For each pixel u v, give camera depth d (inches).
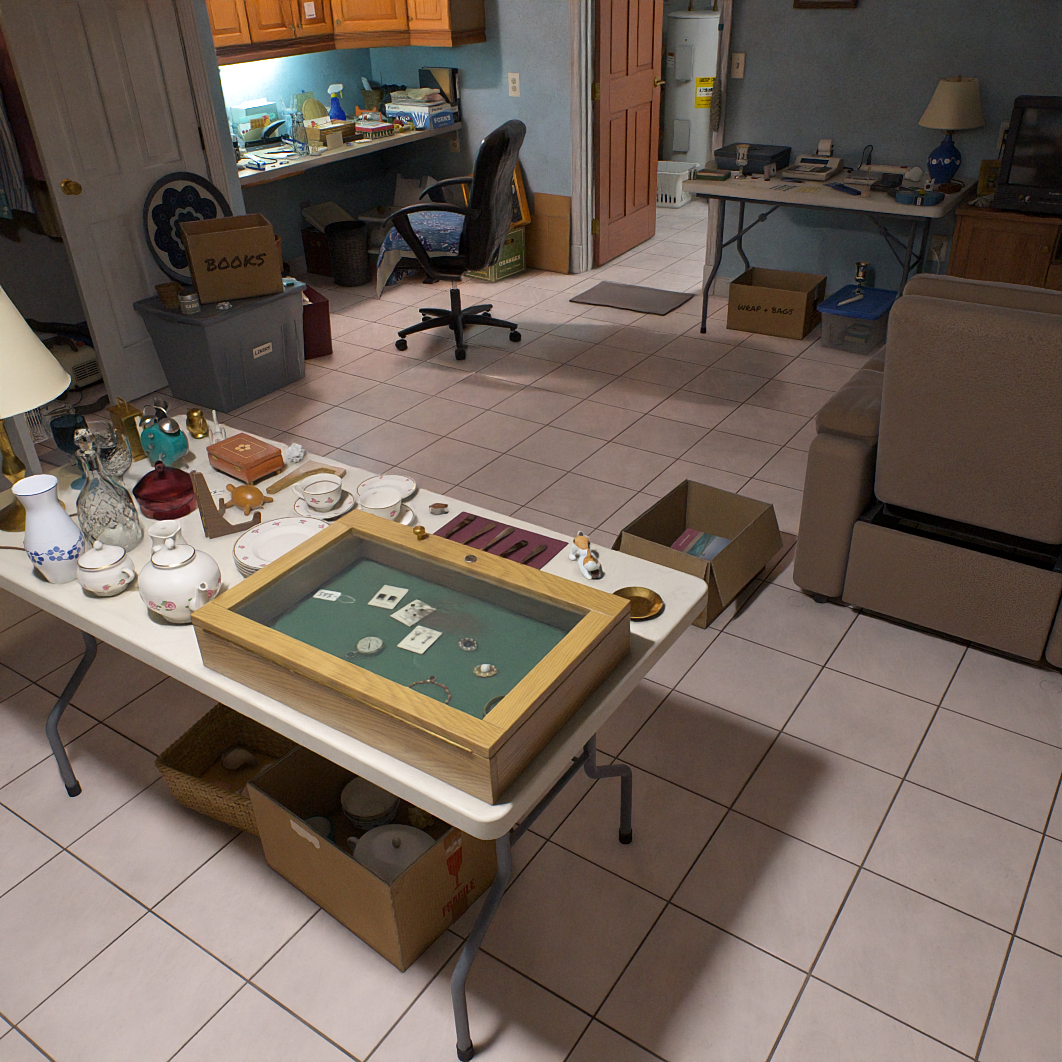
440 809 54.79
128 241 168.46
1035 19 164.22
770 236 206.09
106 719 104.73
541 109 222.98
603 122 223.17
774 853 86.65
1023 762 95.04
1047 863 84.92
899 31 176.01
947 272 172.54
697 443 156.09
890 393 97.40
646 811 91.22
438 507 80.98
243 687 63.18
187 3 165.09
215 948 80.41
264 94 220.47
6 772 98.52
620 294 220.72
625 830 87.23
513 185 233.00
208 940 81.08
